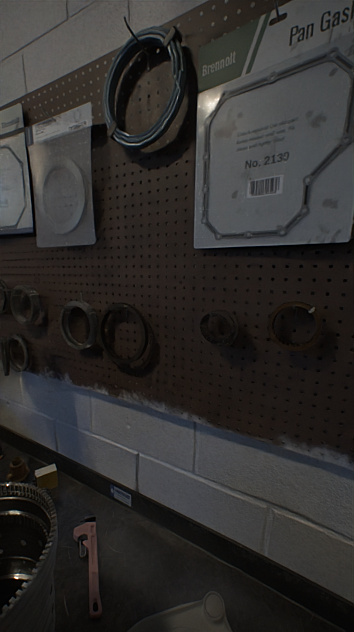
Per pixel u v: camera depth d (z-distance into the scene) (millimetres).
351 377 503
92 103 686
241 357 602
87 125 662
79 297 824
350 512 571
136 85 619
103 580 694
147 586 682
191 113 568
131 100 631
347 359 501
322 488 591
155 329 704
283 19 468
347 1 406
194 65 550
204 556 753
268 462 643
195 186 576
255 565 693
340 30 415
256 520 684
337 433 530
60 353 914
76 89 741
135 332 745
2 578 550
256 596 666
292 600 657
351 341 493
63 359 911
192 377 673
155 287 683
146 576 703
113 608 639
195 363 662
